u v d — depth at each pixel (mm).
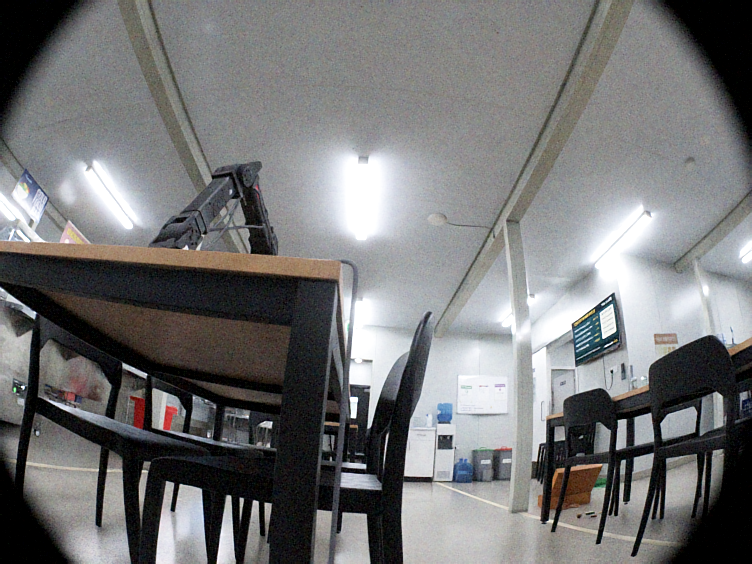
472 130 2600
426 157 2935
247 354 844
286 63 2150
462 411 6243
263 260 438
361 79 2270
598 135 2366
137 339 887
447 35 1875
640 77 1739
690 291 3687
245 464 763
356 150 2929
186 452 835
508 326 6424
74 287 419
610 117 2167
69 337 865
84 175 3139
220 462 677
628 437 2025
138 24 1551
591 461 1497
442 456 5559
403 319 6436
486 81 2162
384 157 2982
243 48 2009
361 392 9240
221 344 785
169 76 2119
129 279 430
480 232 3855
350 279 5154
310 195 3522
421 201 3483
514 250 3249
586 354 4128
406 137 2752
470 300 5496
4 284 482
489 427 6135
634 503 1741
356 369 9406
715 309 3590
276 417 2280
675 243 3431
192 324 666
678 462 2759
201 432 5062
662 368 1003
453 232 3908
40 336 675
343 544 1520
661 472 1278
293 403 376
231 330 670
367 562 1252
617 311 3562
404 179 3216
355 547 1482
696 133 1946
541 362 5512
